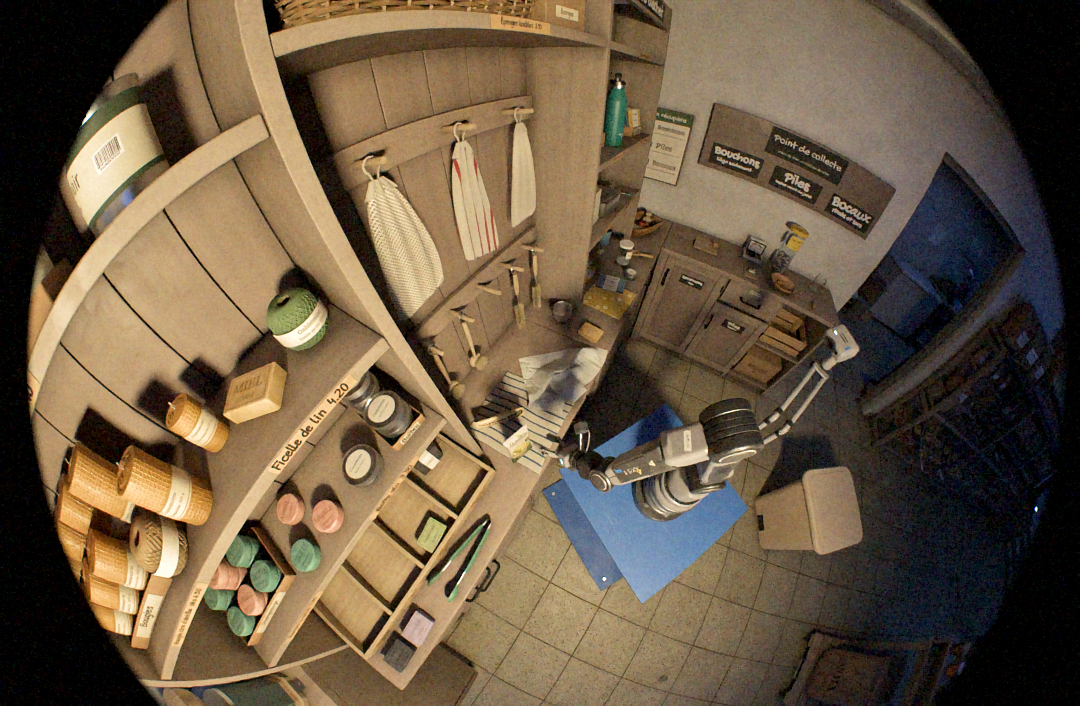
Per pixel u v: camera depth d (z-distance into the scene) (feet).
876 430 5.178
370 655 1.431
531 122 2.140
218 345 0.859
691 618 3.598
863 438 5.312
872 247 3.367
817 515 3.048
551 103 1.929
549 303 3.925
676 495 2.266
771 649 2.941
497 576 4.151
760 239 4.790
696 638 3.363
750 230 4.788
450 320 2.425
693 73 3.235
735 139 3.653
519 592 4.001
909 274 6.039
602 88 1.669
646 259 4.618
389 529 2.170
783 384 6.423
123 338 0.395
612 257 4.620
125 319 0.392
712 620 3.522
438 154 1.579
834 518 2.955
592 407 6.114
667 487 2.380
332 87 0.806
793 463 5.161
